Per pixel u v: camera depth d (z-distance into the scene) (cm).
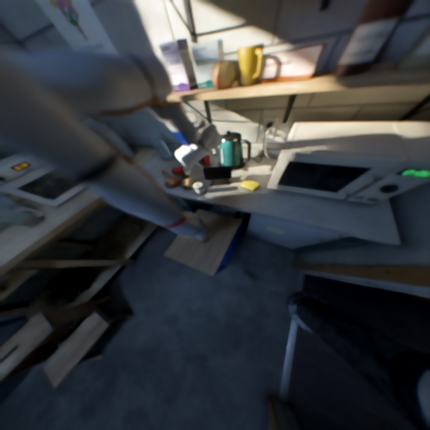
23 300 109.7
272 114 60.3
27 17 57.5
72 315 84.2
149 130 97.5
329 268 70.6
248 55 36.6
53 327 71.0
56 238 73.1
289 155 42.6
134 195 19.6
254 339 88.9
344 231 46.4
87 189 86.2
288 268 113.4
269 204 58.4
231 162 73.2
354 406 68.6
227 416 71.7
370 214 49.1
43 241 65.5
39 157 10.8
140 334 98.5
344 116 52.4
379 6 25.3
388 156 34.7
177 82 50.8
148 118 87.2
